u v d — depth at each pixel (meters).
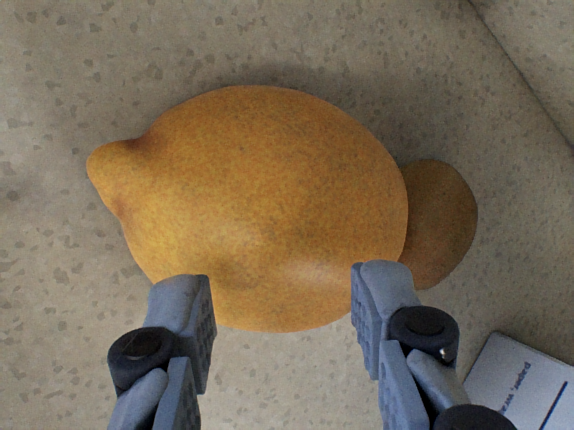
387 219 0.150
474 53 0.248
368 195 0.144
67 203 0.170
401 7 0.221
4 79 0.154
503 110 0.266
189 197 0.130
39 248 0.168
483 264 0.284
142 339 0.101
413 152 0.241
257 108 0.139
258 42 0.192
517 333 0.314
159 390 0.090
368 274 0.117
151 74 0.175
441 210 0.198
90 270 0.178
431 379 0.089
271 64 0.196
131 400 0.090
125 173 0.137
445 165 0.212
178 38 0.177
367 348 0.111
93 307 0.181
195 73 0.182
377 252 0.148
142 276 0.188
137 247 0.144
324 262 0.138
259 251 0.131
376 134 0.228
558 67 0.243
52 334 0.176
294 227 0.132
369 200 0.144
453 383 0.093
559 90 0.258
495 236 0.284
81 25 0.161
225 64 0.187
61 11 0.158
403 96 0.231
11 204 0.162
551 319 0.329
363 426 0.263
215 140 0.133
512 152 0.277
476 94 0.254
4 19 0.151
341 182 0.139
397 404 0.088
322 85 0.209
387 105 0.228
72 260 0.174
